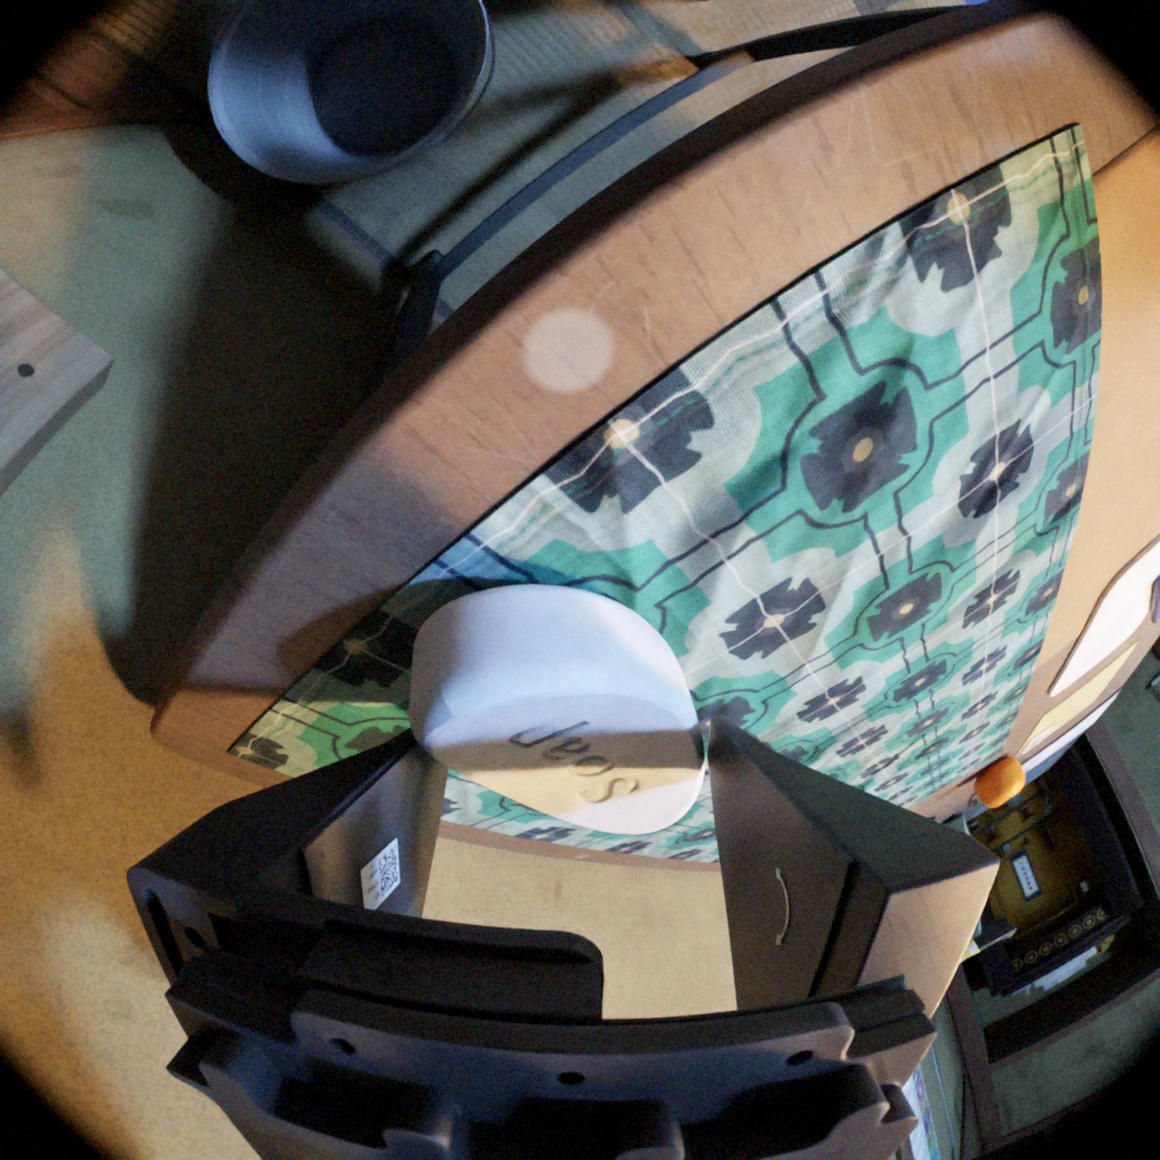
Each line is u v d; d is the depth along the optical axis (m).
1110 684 0.420
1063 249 0.060
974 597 0.148
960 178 0.054
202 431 0.246
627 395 0.082
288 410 0.325
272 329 0.352
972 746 0.326
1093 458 0.109
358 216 0.568
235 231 0.367
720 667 0.145
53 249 0.170
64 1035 0.056
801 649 0.147
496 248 0.645
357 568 0.099
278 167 0.337
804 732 0.198
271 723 0.133
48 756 0.108
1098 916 1.146
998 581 0.145
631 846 0.280
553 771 0.116
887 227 0.062
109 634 0.153
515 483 0.091
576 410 0.083
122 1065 0.065
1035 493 0.115
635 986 0.276
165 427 0.222
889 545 0.120
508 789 0.121
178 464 0.222
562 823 0.223
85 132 0.205
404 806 0.092
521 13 0.390
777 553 0.114
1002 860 1.910
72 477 0.160
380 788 0.082
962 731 0.279
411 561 0.100
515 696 0.081
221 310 0.305
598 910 0.300
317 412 0.353
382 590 0.104
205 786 0.159
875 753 0.250
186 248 0.294
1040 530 0.129
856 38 0.221
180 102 0.353
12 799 0.088
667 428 0.087
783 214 0.061
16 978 0.055
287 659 0.115
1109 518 0.137
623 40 0.433
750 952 0.080
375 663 0.119
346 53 0.384
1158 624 0.312
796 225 0.063
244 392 0.292
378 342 0.505
